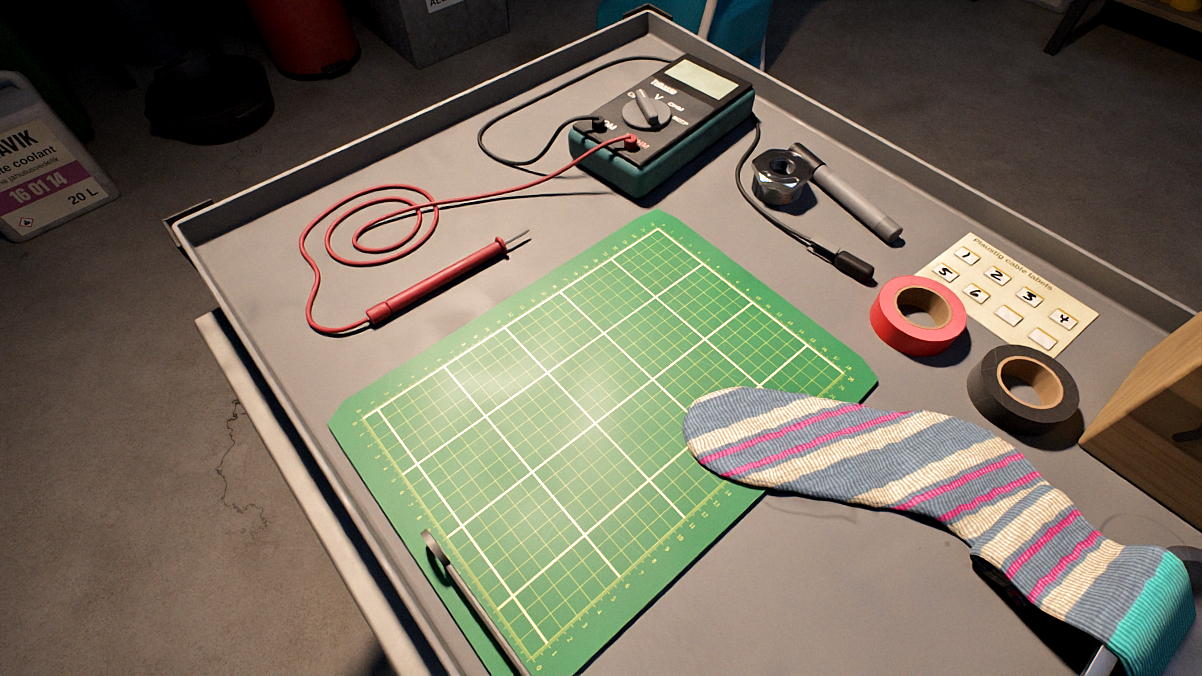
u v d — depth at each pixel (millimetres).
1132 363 408
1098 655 275
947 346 408
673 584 327
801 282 450
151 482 1242
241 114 1795
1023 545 317
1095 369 405
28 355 1425
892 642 310
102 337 1455
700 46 608
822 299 441
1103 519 346
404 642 321
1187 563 301
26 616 1095
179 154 1854
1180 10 1901
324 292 446
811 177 486
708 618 317
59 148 1569
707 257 460
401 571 330
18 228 1607
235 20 2218
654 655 307
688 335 418
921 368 406
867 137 518
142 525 1190
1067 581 306
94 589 1121
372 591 335
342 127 1930
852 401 388
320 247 473
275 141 1889
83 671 1044
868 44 2205
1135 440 341
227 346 432
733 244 473
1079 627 284
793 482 354
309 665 1048
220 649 1063
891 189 509
